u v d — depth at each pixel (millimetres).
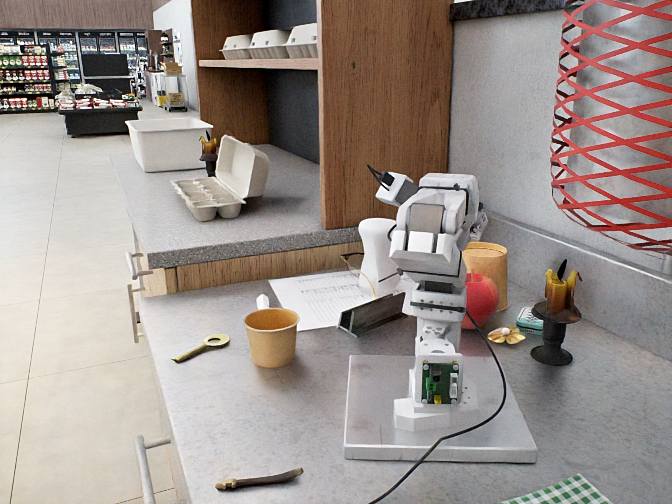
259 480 525
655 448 567
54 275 3390
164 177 1598
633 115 307
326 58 995
